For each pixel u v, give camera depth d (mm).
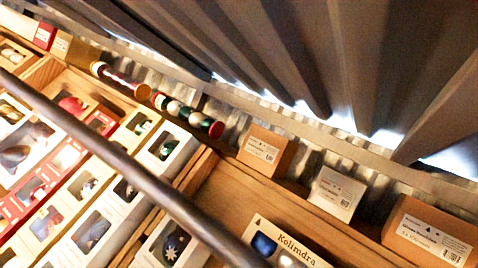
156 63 1159
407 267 483
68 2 1078
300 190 675
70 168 683
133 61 1296
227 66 710
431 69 294
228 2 365
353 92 423
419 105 404
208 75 1030
